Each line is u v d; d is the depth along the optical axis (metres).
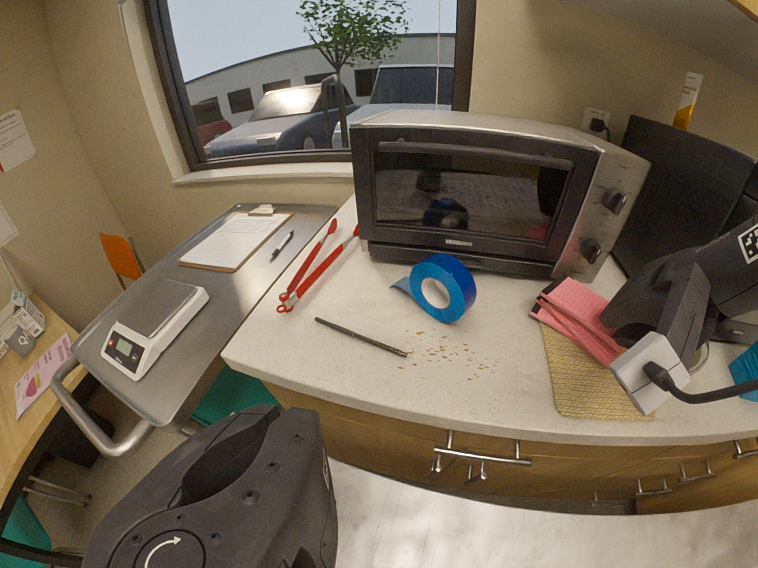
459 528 0.192
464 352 0.312
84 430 0.231
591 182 0.272
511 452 0.369
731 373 0.220
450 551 0.176
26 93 0.442
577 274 0.367
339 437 0.549
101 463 0.790
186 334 0.409
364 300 0.389
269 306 0.384
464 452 0.292
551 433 0.229
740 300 0.094
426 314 0.363
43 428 0.319
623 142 0.403
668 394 0.095
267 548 0.051
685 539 0.118
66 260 0.909
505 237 0.361
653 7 0.188
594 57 0.364
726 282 0.102
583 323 0.280
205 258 0.587
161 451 0.908
